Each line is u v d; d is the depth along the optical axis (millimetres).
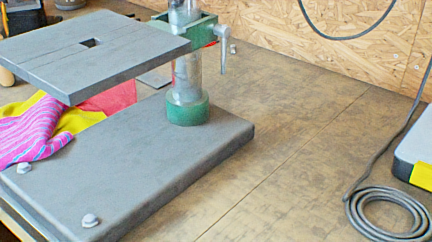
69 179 590
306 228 569
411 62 829
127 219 541
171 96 700
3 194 612
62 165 614
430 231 551
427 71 710
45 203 552
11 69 483
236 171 662
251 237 555
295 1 936
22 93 846
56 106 746
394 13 811
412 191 632
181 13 605
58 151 641
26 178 591
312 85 890
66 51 500
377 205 607
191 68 654
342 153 703
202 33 621
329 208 600
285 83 895
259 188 631
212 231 563
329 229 569
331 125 770
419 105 831
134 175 599
